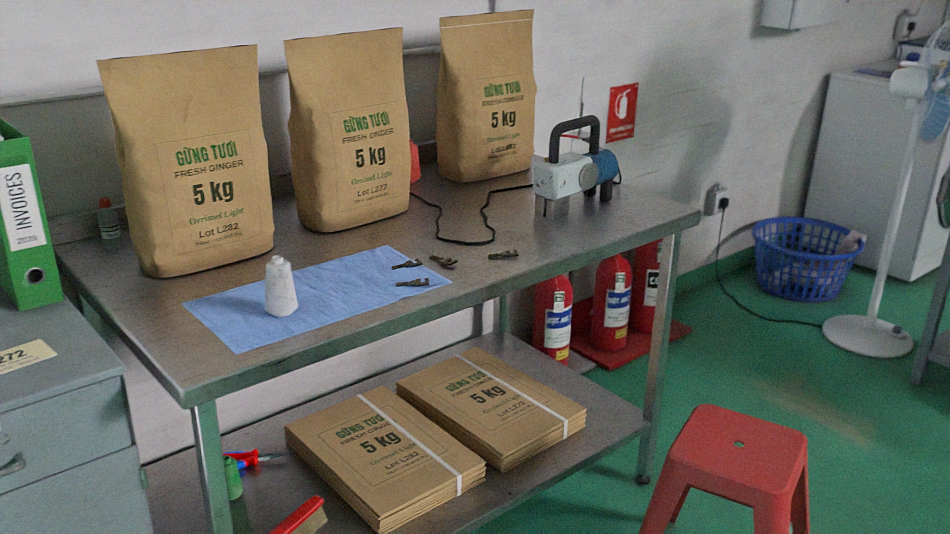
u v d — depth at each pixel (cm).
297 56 178.7
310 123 181.8
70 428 135.9
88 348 143.2
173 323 151.8
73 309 156.2
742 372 302.7
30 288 154.9
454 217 203.0
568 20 265.9
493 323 281.1
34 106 175.6
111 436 141.0
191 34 191.5
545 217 204.0
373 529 194.2
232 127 167.8
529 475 212.9
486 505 202.3
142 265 171.3
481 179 228.0
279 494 204.8
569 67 273.1
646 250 309.6
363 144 189.0
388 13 222.8
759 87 348.5
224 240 172.4
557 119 277.5
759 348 318.8
